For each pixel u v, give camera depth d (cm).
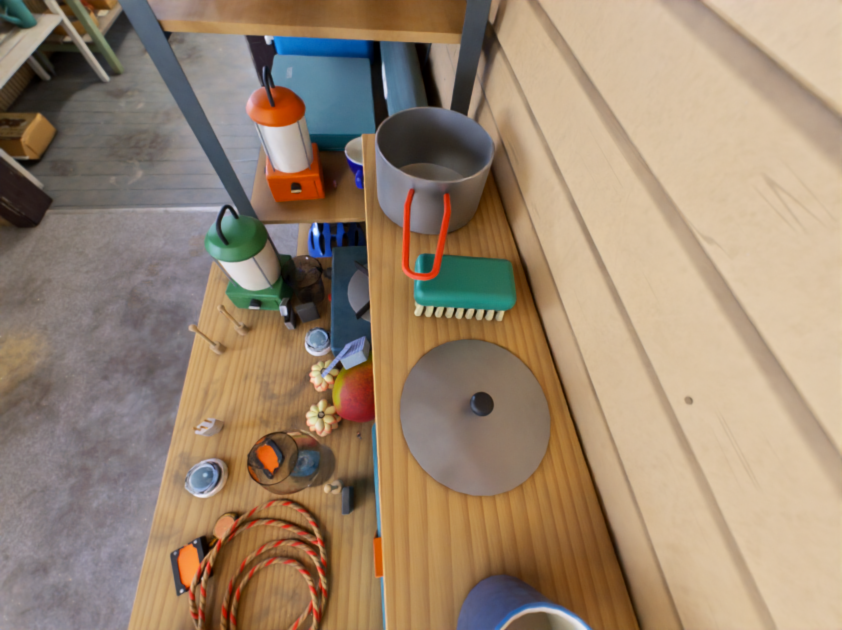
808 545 14.7
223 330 66.8
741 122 16.4
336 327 62.4
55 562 111.7
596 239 27.0
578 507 28.2
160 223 184.4
